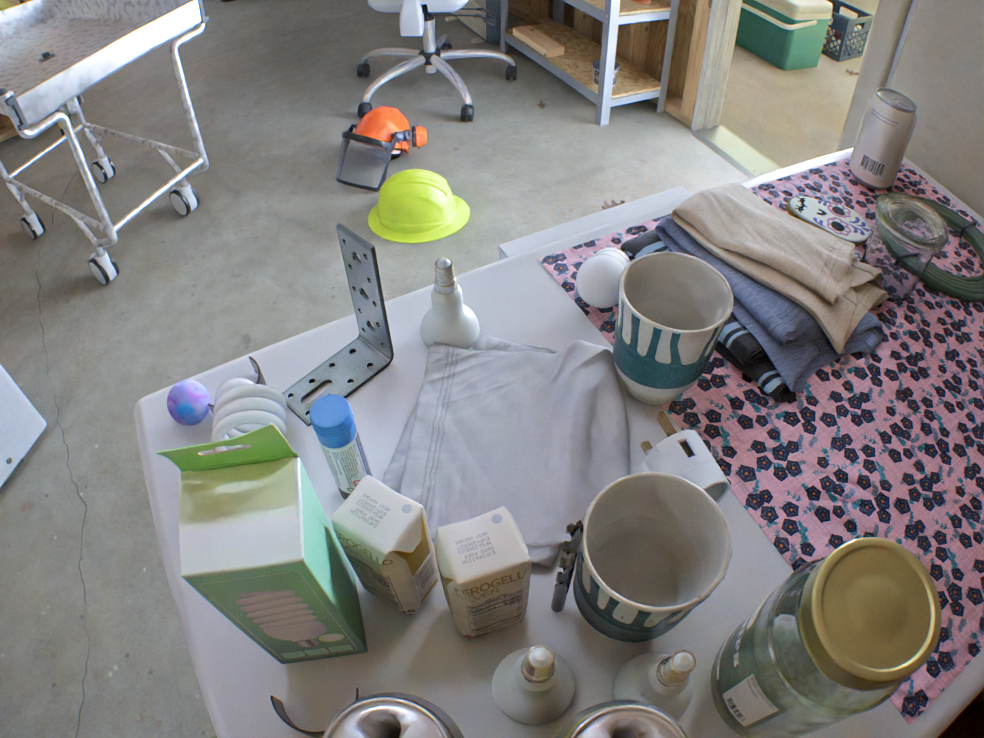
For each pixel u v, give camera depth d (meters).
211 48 3.130
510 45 2.940
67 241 2.006
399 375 0.515
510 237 1.952
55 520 1.293
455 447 0.463
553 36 2.738
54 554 1.234
